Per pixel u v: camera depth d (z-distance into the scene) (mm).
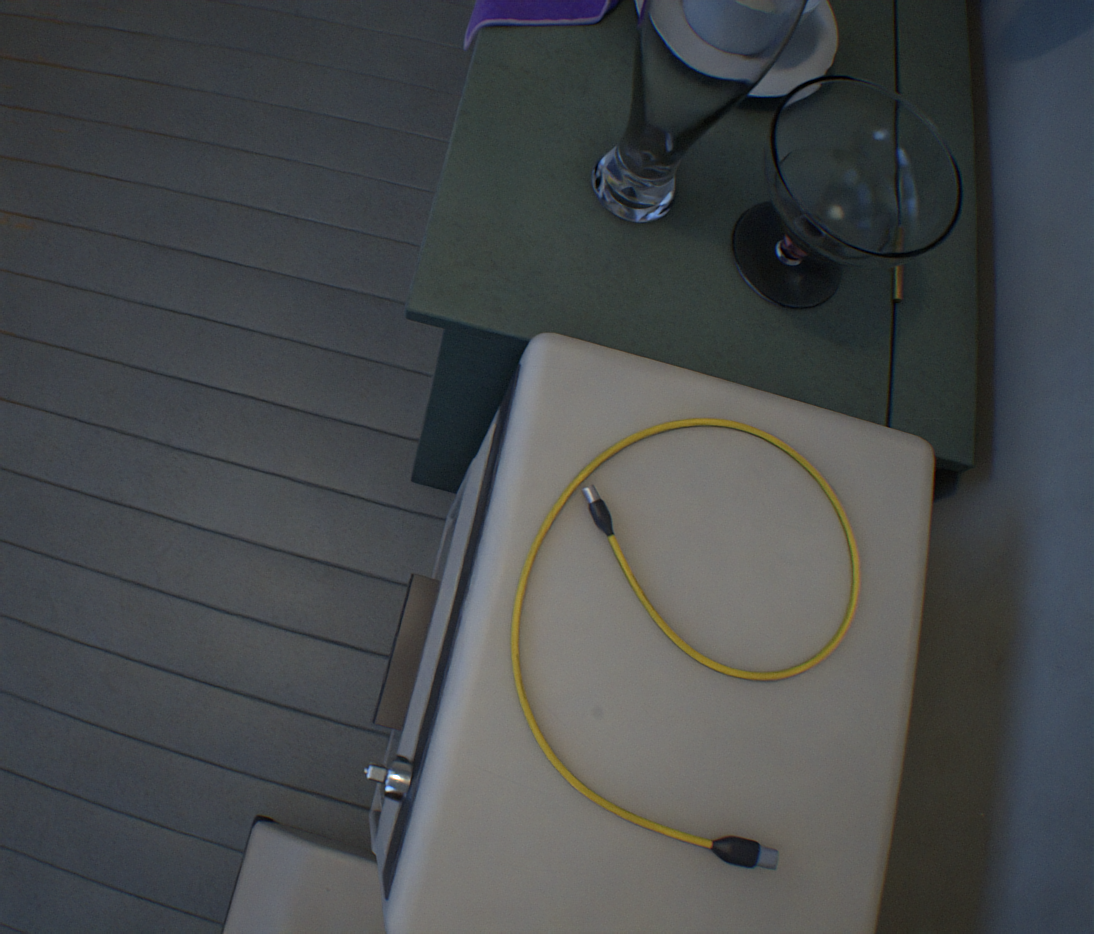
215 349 1086
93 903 904
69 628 993
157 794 938
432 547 1010
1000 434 552
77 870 914
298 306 1100
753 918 400
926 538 455
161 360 1084
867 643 437
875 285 583
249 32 1230
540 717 433
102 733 958
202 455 1049
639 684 436
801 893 402
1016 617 490
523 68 639
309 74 1204
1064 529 465
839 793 416
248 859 879
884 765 419
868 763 419
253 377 1075
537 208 604
